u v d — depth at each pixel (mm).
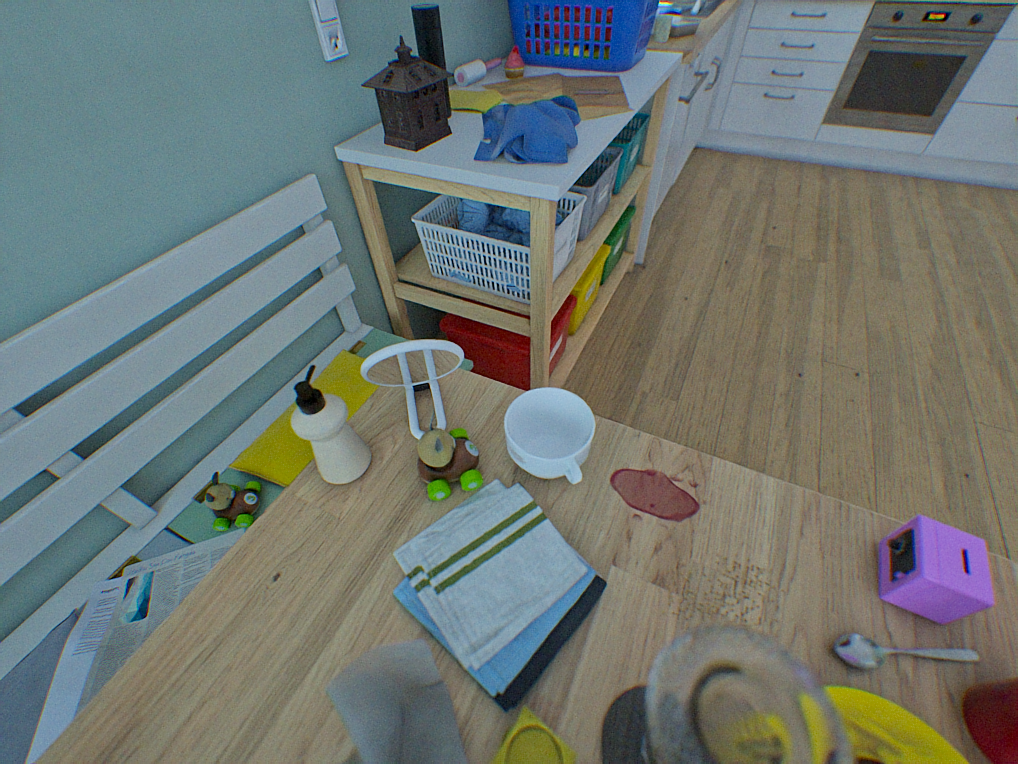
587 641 481
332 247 1091
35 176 635
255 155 910
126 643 742
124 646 737
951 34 2330
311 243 1031
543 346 1224
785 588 510
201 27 758
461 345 1500
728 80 2888
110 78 674
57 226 672
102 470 779
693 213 2609
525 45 1476
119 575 834
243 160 891
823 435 1527
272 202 911
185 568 838
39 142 628
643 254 2228
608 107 1192
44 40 602
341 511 594
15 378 638
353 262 1254
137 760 426
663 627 487
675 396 1669
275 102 913
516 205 971
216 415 1014
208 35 771
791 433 1537
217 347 965
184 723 444
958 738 416
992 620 481
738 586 514
